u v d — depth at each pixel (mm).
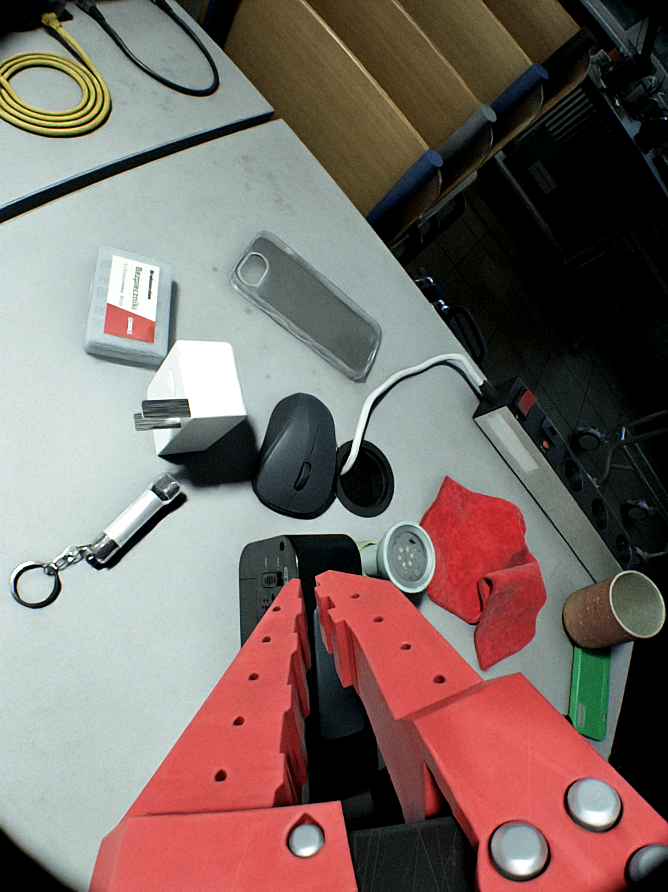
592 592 470
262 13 454
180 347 247
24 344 272
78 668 243
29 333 275
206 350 255
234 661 85
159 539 290
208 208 383
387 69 478
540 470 507
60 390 278
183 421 252
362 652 84
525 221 2592
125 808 233
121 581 270
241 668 83
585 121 2235
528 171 2179
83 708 238
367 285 474
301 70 482
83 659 246
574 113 2236
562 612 517
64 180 314
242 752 65
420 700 70
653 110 2092
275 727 69
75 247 307
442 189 545
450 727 55
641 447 2679
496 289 2140
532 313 2290
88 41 355
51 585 247
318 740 227
